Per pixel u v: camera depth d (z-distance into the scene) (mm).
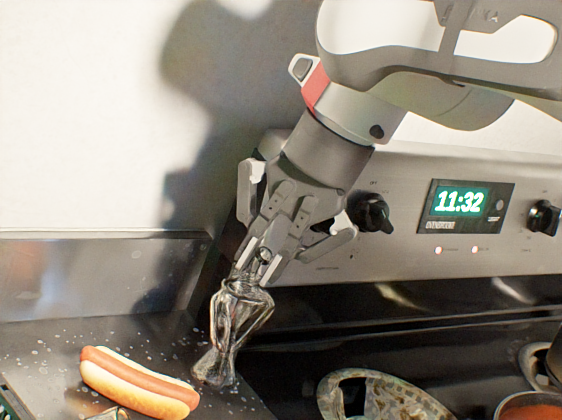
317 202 878
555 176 1374
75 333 1032
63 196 987
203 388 1024
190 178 1076
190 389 943
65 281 1022
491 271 1353
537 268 1426
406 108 746
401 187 1170
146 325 1095
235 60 1024
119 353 1027
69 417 906
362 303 1229
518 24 593
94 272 1039
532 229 1367
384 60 668
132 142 1002
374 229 1132
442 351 1324
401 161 1158
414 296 1292
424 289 1299
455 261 1292
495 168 1281
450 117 750
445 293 1334
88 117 954
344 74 701
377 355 1247
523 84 584
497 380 1306
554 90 571
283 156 882
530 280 1458
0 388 750
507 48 594
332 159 842
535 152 1455
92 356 945
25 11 857
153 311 1124
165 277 1107
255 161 901
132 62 950
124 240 1040
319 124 840
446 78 632
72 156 967
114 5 905
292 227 884
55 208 989
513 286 1435
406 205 1187
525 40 586
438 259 1266
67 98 928
